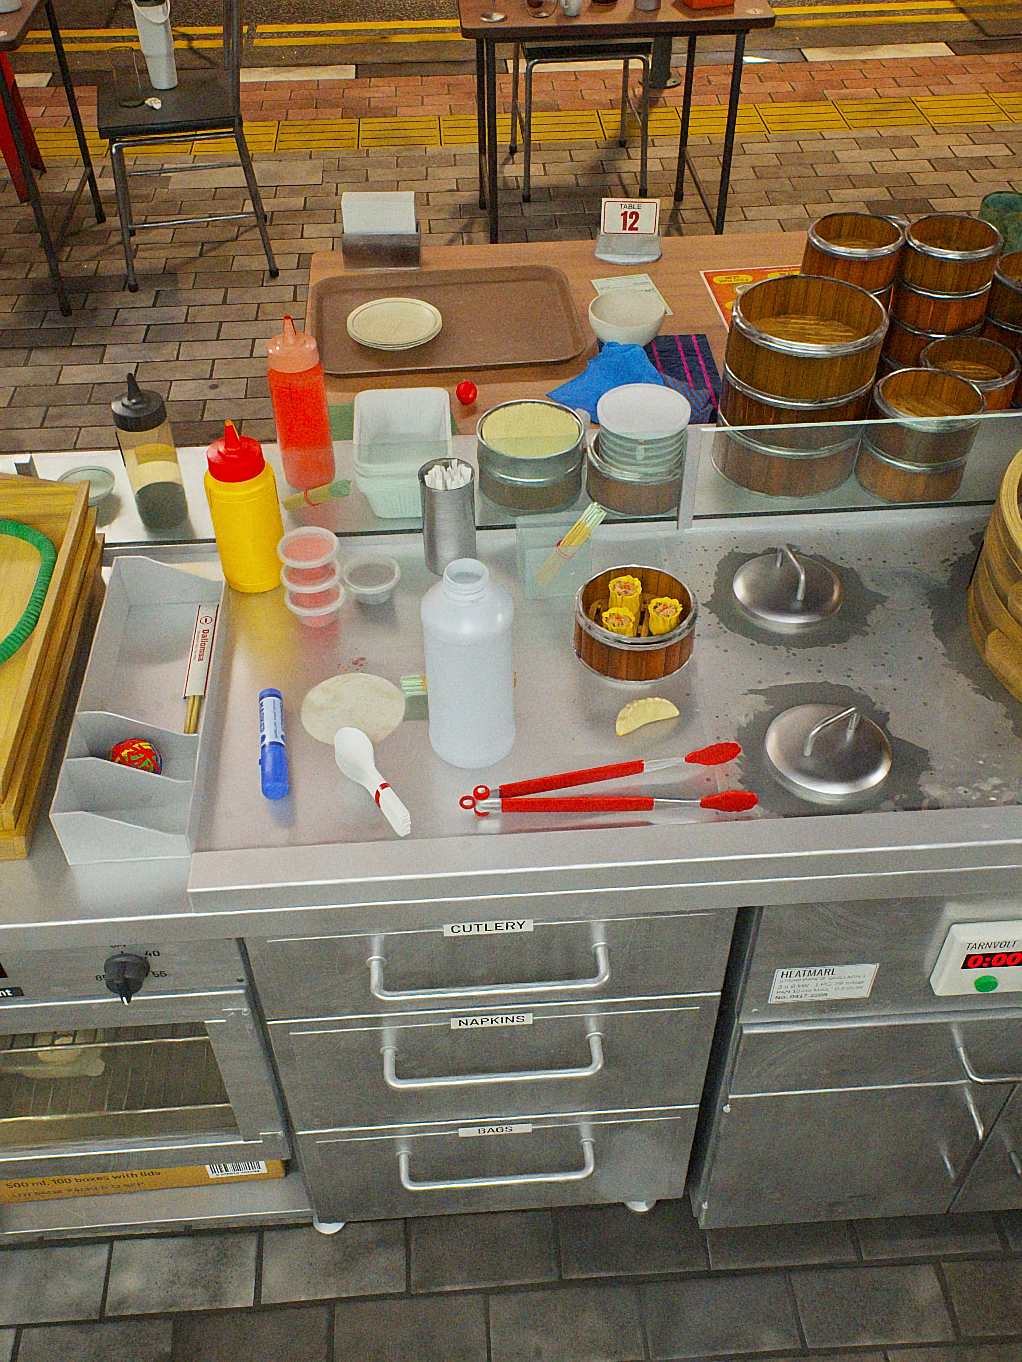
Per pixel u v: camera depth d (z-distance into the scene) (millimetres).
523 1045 1356
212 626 1394
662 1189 1623
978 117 4708
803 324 1564
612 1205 1801
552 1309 1700
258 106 4871
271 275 3852
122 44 5383
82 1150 1455
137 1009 1253
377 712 1308
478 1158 1531
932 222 1792
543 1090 1426
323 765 1256
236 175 4405
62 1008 1243
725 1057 1421
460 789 1231
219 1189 1669
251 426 3265
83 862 1168
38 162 4427
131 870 1165
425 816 1207
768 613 1395
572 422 1540
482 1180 1482
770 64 5136
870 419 1536
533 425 1539
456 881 1121
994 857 1147
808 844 1134
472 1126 1476
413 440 1605
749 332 1458
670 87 4957
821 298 1561
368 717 1303
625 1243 1761
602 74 5084
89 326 3655
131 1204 1656
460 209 4201
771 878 1148
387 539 1507
